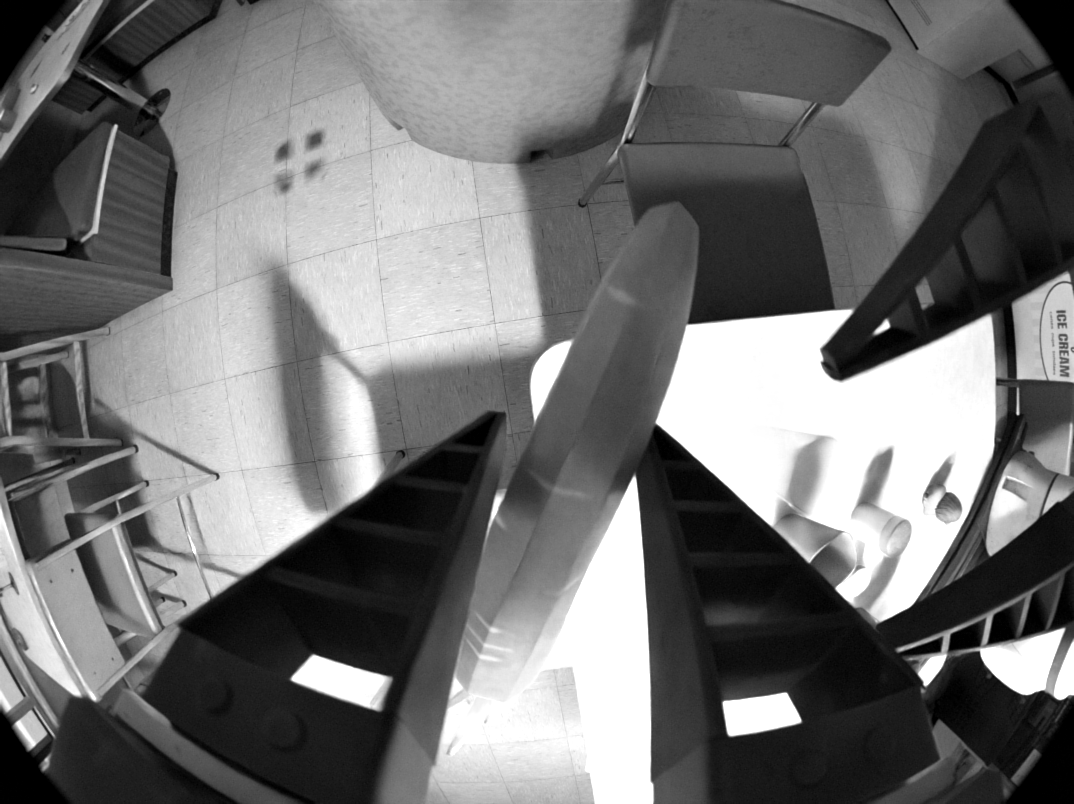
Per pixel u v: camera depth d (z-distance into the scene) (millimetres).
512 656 94
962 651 51
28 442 652
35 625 447
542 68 650
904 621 66
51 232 611
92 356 1103
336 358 1134
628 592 434
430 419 1155
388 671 54
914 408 424
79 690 472
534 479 81
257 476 1161
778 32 330
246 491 1165
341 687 490
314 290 1115
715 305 671
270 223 1090
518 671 97
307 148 1070
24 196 716
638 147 644
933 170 1097
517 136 930
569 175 1101
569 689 1248
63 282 615
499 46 571
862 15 1011
